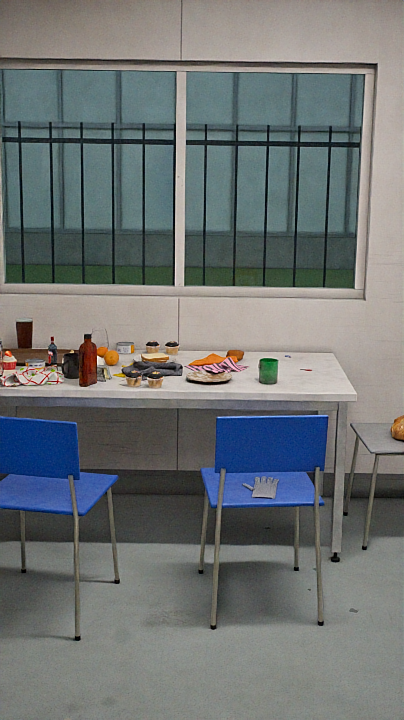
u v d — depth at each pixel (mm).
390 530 4479
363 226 4661
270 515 4637
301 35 4405
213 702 3085
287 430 3436
